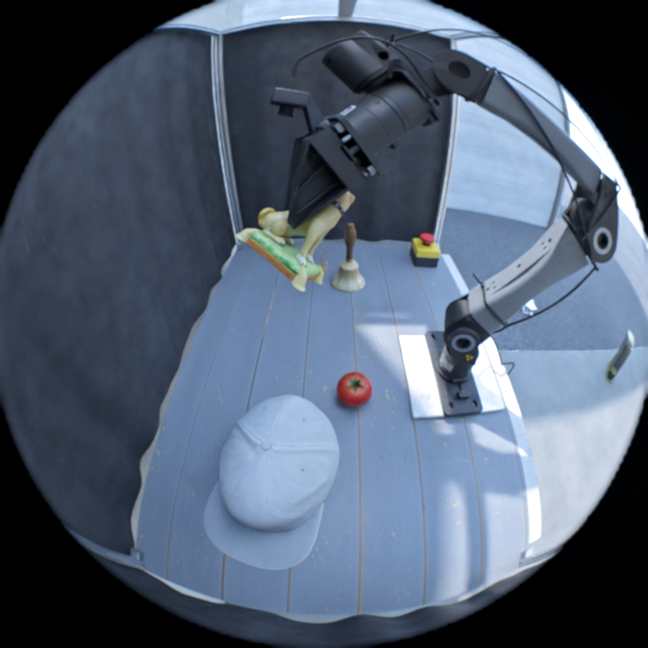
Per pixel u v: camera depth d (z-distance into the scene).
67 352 0.235
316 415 0.379
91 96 0.157
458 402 0.433
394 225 0.829
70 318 0.239
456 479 0.354
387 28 0.400
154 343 0.440
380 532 0.308
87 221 0.260
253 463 0.295
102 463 0.263
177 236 0.501
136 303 0.387
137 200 0.365
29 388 0.157
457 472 0.363
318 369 0.519
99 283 0.301
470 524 0.296
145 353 0.415
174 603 0.127
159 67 0.281
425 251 0.719
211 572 0.251
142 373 0.406
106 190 0.281
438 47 0.418
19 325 0.154
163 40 0.226
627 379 1.227
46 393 0.189
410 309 0.631
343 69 0.219
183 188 0.509
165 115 0.372
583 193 0.225
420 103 0.225
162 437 0.410
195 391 0.482
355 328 0.592
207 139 0.568
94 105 0.180
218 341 0.572
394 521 0.319
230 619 0.134
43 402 0.178
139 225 0.381
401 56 0.469
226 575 0.251
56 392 0.212
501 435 0.397
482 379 0.474
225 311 0.639
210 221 0.670
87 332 0.272
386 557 0.278
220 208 0.708
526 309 1.868
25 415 0.138
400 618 0.176
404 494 0.348
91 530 0.169
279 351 0.552
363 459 0.393
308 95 0.217
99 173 0.256
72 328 0.243
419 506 0.331
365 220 0.816
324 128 0.220
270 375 0.511
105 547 0.176
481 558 0.245
